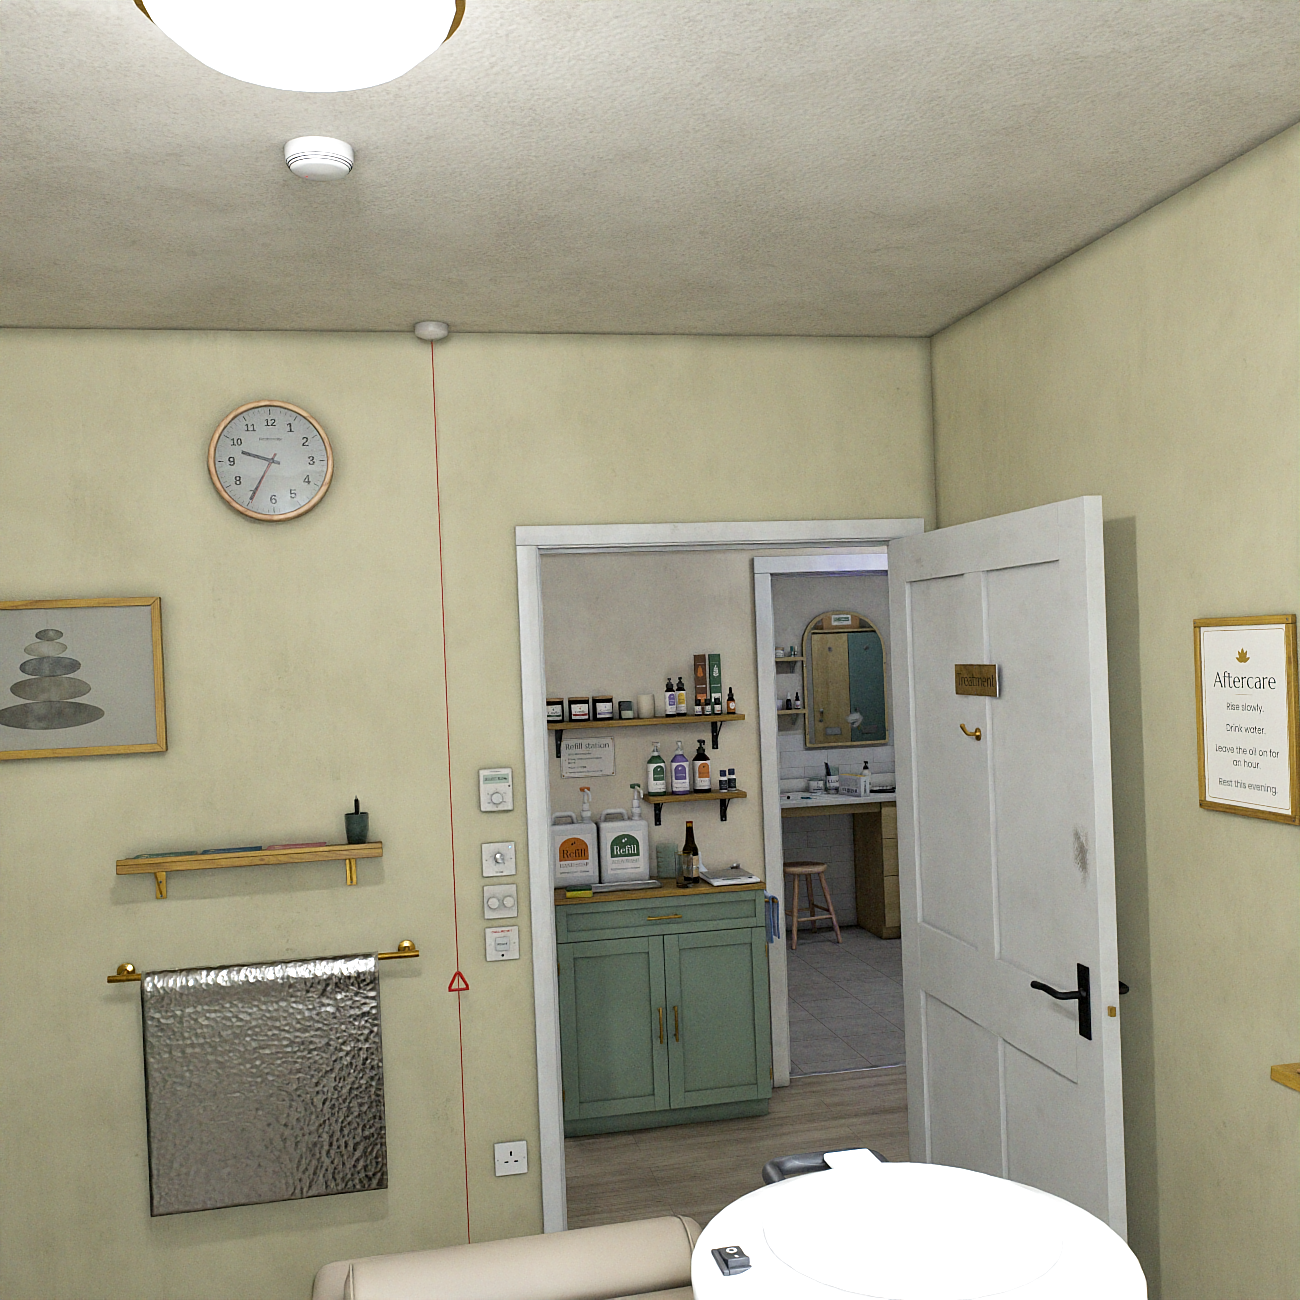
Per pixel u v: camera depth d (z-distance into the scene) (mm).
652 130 2091
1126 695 2732
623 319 3280
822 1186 615
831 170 2299
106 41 1723
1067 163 2311
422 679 3337
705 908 4767
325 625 3287
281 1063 3182
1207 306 2416
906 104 2028
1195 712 2503
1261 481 2290
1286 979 2279
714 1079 4778
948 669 3276
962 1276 526
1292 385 2203
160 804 3210
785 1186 638
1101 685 2603
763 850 5158
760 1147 4552
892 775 8087
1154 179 2411
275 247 2604
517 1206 3393
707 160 2229
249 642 3250
